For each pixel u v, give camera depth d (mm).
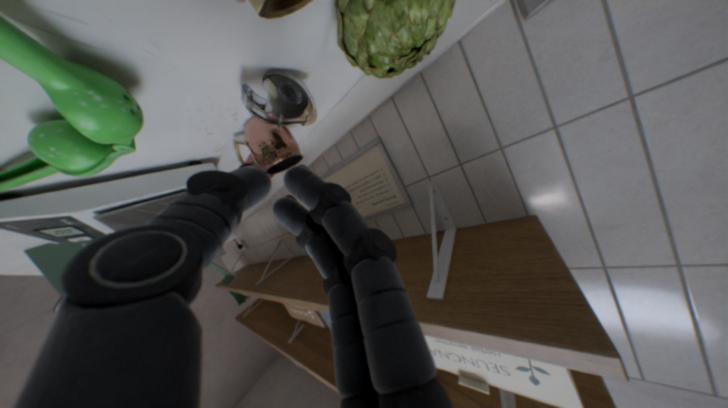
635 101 225
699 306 263
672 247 255
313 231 117
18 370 1208
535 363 204
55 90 120
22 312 1270
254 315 1345
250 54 207
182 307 51
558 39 237
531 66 259
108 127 142
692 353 286
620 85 226
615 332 330
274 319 1136
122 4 126
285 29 200
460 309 227
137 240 51
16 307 1261
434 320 231
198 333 53
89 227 297
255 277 982
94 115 133
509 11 250
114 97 140
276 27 193
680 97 208
